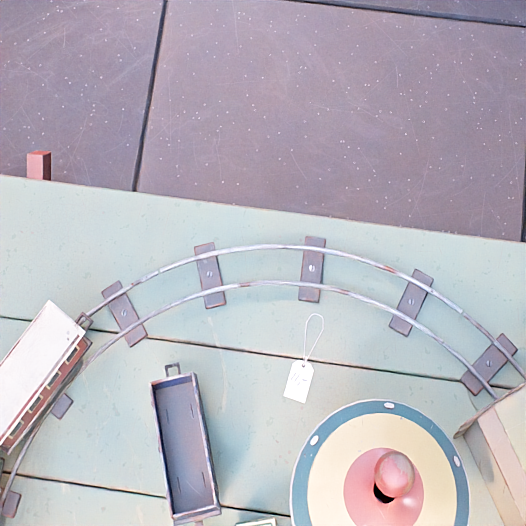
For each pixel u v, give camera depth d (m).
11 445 0.978
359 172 1.762
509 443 0.899
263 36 1.840
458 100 1.792
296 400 1.032
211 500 0.972
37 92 1.828
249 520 1.002
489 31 1.826
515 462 0.898
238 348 1.050
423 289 1.053
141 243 1.084
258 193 1.759
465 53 1.816
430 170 1.758
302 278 1.062
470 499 0.905
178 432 0.990
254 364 1.044
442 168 1.759
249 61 1.828
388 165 1.764
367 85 1.806
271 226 1.084
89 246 1.085
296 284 1.052
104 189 1.102
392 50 1.823
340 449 0.888
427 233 1.075
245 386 1.038
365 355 1.042
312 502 0.884
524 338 1.041
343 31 1.837
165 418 0.995
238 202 1.756
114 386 1.043
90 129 1.804
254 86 1.814
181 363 1.047
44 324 0.969
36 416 0.991
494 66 1.807
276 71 1.821
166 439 0.989
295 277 1.067
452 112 1.786
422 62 1.815
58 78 1.834
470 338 1.043
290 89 1.810
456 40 1.824
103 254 1.082
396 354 1.041
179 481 0.978
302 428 1.024
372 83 1.807
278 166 1.771
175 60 1.834
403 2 1.849
